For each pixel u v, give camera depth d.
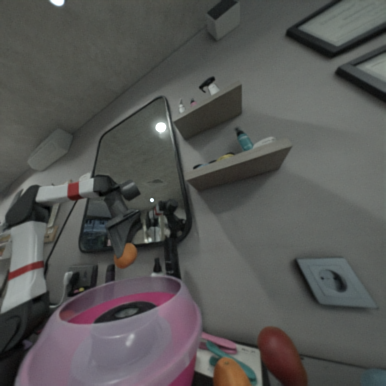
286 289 0.317
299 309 0.296
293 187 0.384
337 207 0.325
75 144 1.600
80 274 0.668
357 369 0.227
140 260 0.548
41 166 1.839
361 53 0.425
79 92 1.371
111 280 0.484
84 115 1.612
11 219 0.360
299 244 0.334
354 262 0.283
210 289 0.392
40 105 1.446
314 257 0.314
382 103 0.355
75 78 1.256
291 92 0.492
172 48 1.136
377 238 0.280
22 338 0.268
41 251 0.368
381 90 0.350
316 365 0.241
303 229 0.341
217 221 0.453
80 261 0.738
